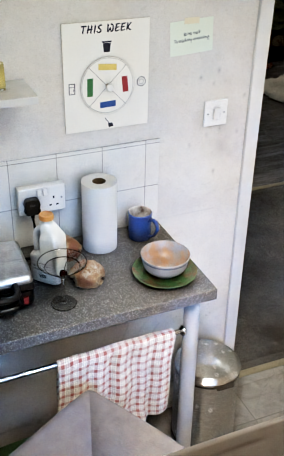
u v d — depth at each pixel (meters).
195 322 2.069
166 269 1.953
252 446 0.074
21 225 2.122
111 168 2.156
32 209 2.045
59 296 1.942
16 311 1.879
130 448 1.740
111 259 2.113
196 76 2.134
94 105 2.027
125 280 2.016
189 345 2.111
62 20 1.880
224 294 2.647
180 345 2.682
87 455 1.783
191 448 0.074
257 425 0.078
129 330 2.533
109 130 2.098
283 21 6.818
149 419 2.770
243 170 2.371
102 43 1.951
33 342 1.803
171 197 2.318
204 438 2.567
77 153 2.082
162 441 1.734
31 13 1.839
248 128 2.293
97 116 2.053
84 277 1.953
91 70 1.972
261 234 4.046
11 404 2.467
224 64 2.155
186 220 2.393
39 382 2.472
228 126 2.274
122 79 2.024
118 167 2.165
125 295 1.952
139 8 1.954
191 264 2.068
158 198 2.298
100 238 2.108
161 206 2.319
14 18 1.827
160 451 1.717
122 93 2.046
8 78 1.895
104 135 2.099
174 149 2.230
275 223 4.162
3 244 1.978
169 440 1.737
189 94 2.154
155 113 2.136
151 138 2.174
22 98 1.778
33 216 2.064
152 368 2.108
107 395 2.084
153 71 2.065
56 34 1.892
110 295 1.950
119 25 1.947
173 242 2.072
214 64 2.140
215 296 2.000
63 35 1.895
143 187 2.241
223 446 0.074
